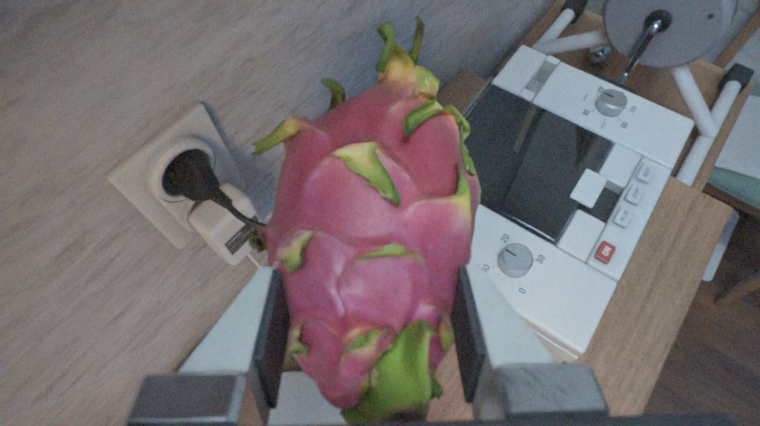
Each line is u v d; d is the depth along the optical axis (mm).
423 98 152
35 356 328
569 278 403
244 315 107
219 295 497
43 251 287
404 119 136
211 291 478
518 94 511
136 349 425
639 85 835
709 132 730
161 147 308
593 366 480
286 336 128
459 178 139
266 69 364
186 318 467
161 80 290
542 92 509
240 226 363
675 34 639
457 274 125
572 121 492
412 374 113
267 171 443
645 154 469
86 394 400
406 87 164
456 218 134
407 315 122
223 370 95
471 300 114
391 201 123
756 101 1116
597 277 403
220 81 331
